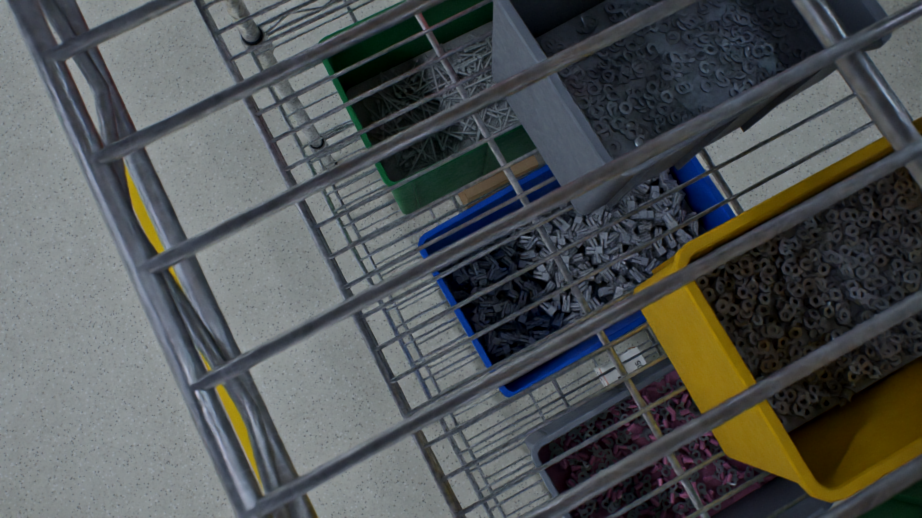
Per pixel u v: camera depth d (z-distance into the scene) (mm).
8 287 1406
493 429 1350
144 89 1489
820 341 433
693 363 409
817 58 131
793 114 1476
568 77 469
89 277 1410
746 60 470
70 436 1349
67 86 132
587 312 466
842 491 326
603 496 758
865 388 434
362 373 1371
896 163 128
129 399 1362
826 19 137
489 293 795
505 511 1321
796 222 126
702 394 424
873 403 404
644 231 820
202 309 149
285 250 1420
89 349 1381
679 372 448
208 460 1340
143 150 158
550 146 448
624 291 796
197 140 1466
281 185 1447
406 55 850
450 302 685
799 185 355
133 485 1331
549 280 802
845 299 440
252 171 1453
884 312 123
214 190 1445
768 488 752
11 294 1403
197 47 1508
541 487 1329
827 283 444
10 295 1403
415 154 831
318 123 1473
